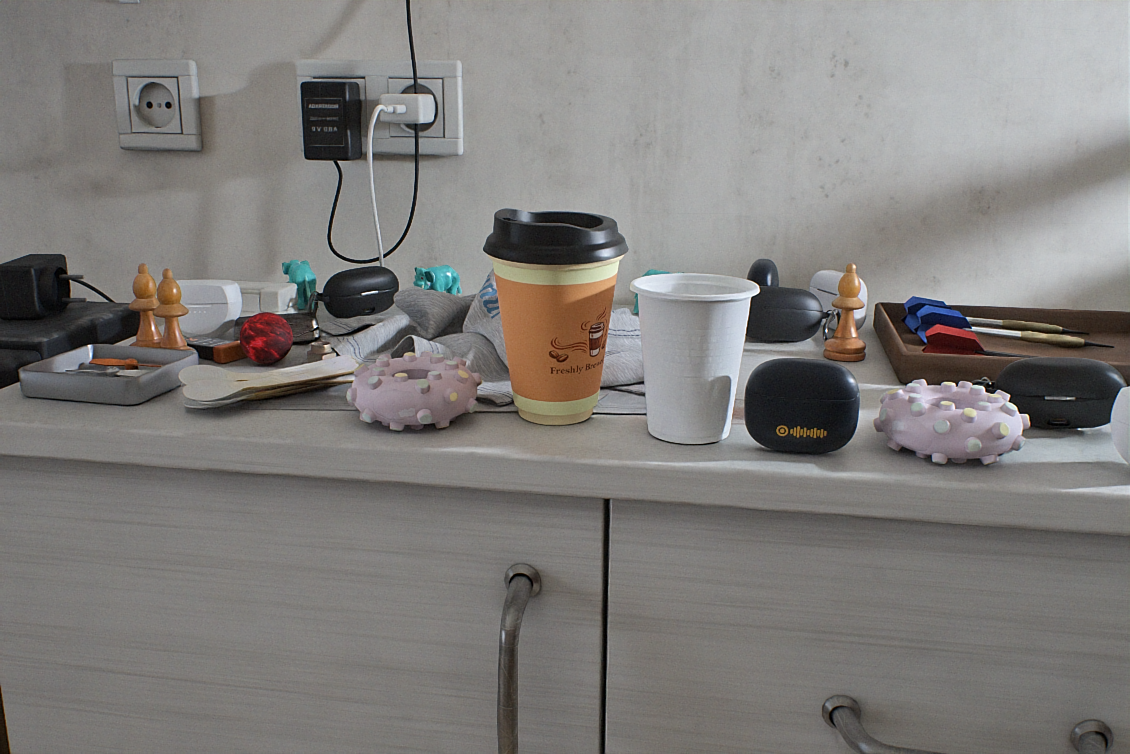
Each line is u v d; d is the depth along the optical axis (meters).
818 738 0.593
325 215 1.000
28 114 1.027
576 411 0.616
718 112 0.914
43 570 0.656
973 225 0.901
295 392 0.672
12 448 0.623
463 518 0.597
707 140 0.922
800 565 0.569
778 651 0.584
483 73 0.941
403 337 0.791
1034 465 0.558
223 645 0.647
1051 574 0.546
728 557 0.575
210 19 0.972
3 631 0.673
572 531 0.587
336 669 0.637
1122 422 0.530
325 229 1.003
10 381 0.764
